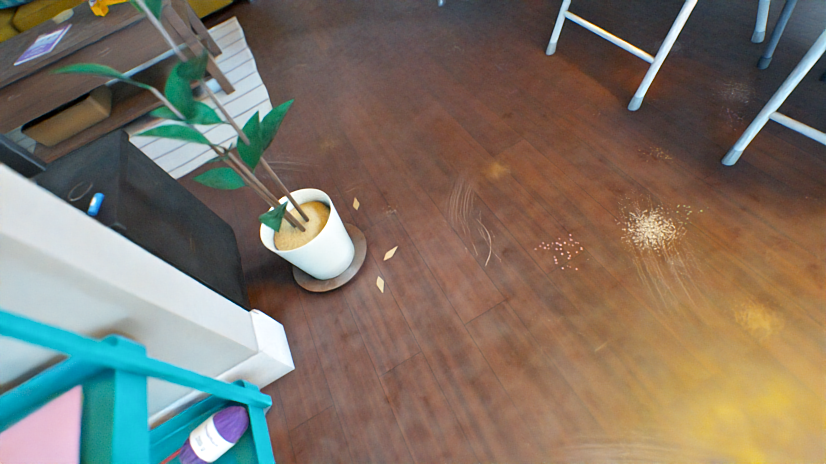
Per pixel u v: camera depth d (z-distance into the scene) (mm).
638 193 1038
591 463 738
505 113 1343
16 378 628
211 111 760
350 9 2118
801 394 717
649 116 1176
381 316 1024
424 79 1577
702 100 1159
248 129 806
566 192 1097
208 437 797
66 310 582
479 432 815
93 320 618
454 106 1433
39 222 522
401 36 1817
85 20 1657
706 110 1135
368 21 1985
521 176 1170
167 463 868
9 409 624
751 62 1194
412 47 1738
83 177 825
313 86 1763
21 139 2235
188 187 1567
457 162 1269
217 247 1067
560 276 962
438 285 1033
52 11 2113
